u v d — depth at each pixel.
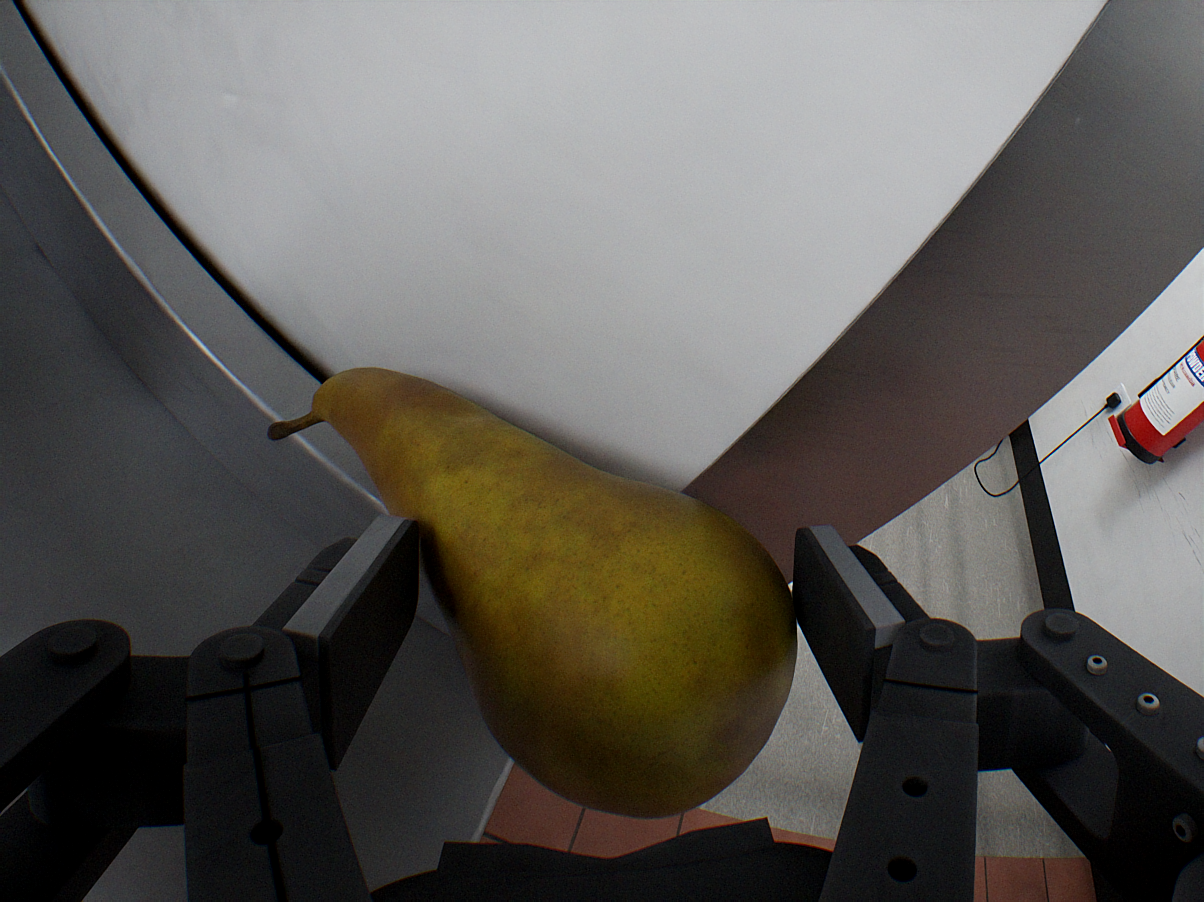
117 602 0.064
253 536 0.110
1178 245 0.088
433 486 0.073
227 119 0.113
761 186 0.095
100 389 0.106
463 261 0.108
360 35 0.099
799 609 0.077
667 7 0.090
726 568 0.072
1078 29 0.083
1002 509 1.252
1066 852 0.430
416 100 0.101
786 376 0.104
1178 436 0.974
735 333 0.103
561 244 0.103
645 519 0.076
